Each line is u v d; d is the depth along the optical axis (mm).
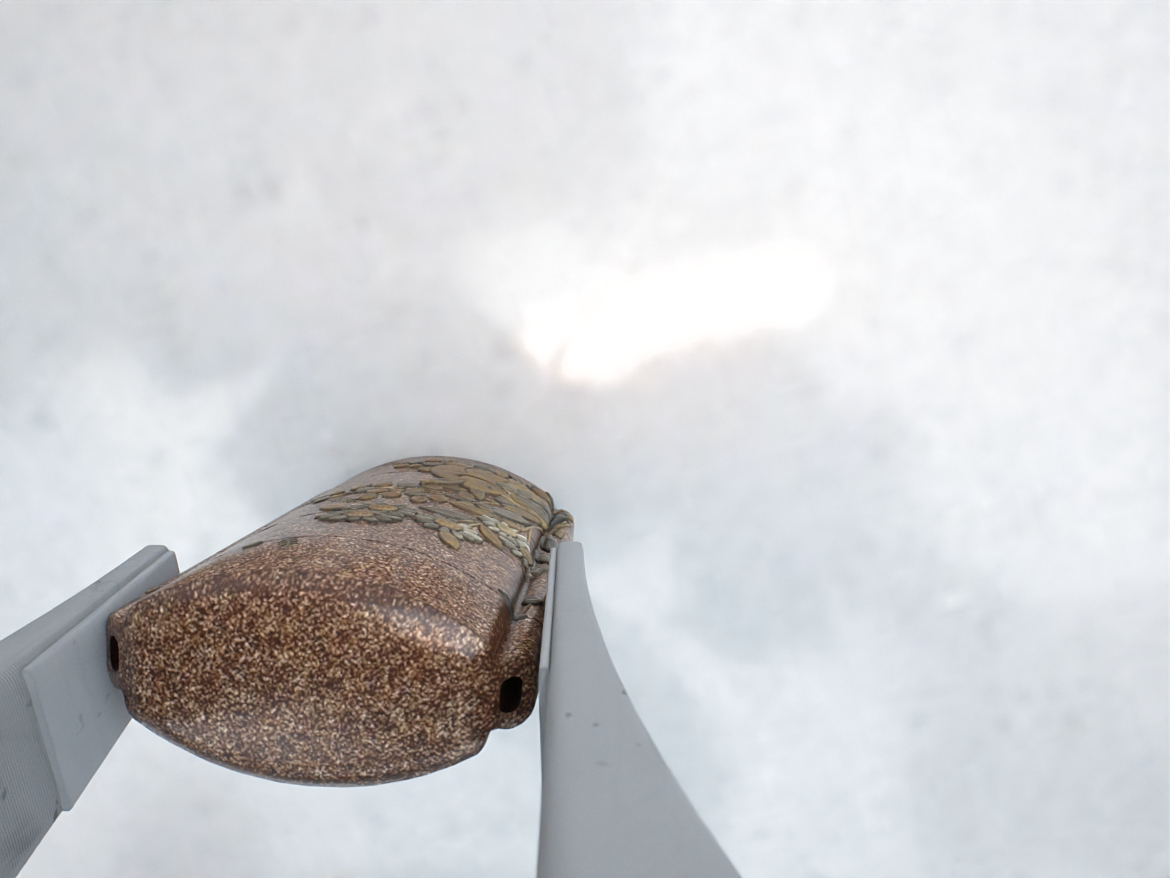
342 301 175
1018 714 182
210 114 171
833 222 168
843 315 171
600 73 166
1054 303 169
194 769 193
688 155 168
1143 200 165
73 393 181
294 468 181
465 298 174
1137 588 176
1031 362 171
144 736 192
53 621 98
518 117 168
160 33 169
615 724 77
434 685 95
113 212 175
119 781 194
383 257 173
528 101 168
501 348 175
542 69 167
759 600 180
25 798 89
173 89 170
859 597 179
